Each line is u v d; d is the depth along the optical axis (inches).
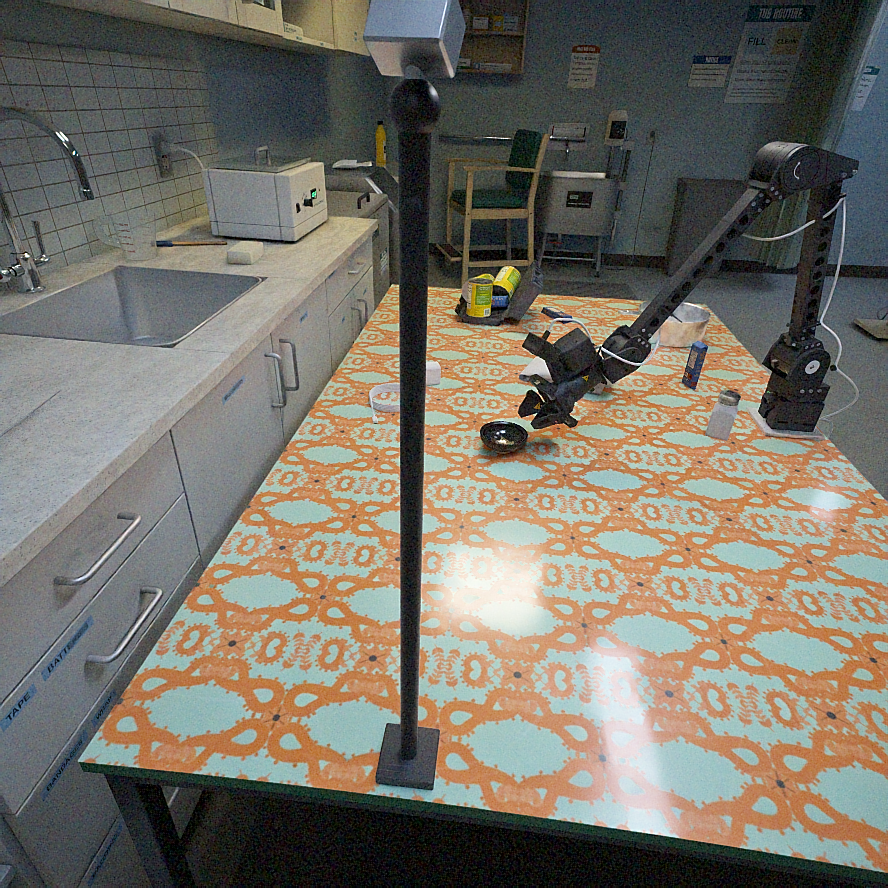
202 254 66.20
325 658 28.63
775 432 49.32
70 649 30.09
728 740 25.92
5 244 52.42
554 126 194.30
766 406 49.94
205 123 83.89
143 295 62.13
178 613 30.75
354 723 25.81
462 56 187.32
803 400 48.04
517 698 27.16
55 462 29.96
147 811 26.78
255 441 51.04
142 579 35.79
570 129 194.28
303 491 40.26
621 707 27.01
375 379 56.22
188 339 44.66
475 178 205.11
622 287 189.66
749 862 23.50
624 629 30.91
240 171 68.87
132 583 34.81
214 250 67.97
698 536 37.74
